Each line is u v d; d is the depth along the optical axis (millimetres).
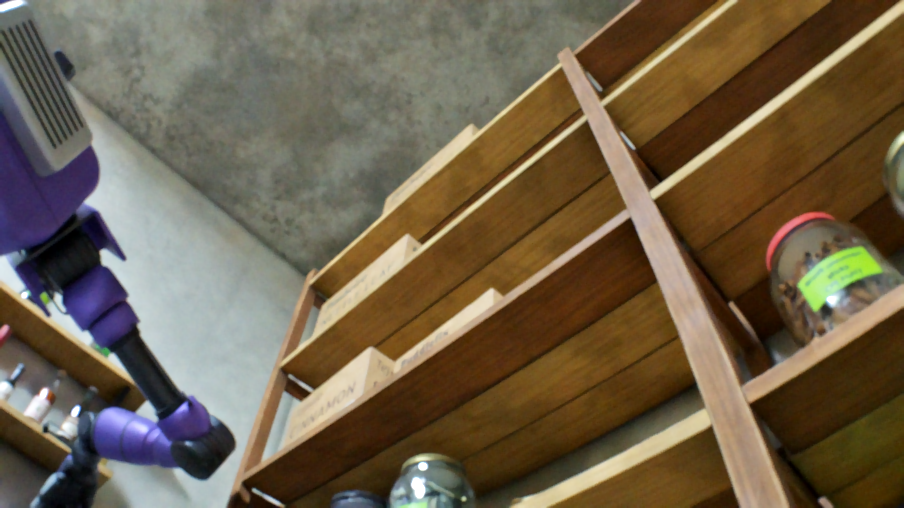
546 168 1226
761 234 844
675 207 825
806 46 1028
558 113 1553
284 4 2305
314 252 3042
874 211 807
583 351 997
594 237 872
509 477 1223
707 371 560
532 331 974
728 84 1092
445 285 1416
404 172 2754
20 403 1581
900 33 645
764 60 1055
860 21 984
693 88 1103
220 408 2216
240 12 2324
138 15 2321
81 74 2480
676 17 1378
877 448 548
